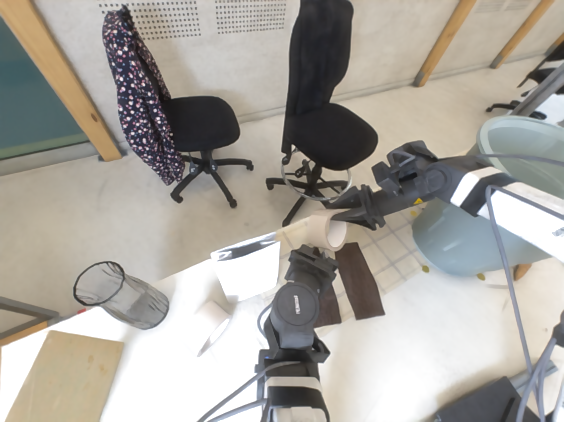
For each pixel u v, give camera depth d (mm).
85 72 1309
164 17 1290
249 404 236
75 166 1625
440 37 2466
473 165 372
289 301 278
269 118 2176
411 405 469
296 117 1188
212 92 1750
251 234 1494
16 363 434
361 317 545
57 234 1350
